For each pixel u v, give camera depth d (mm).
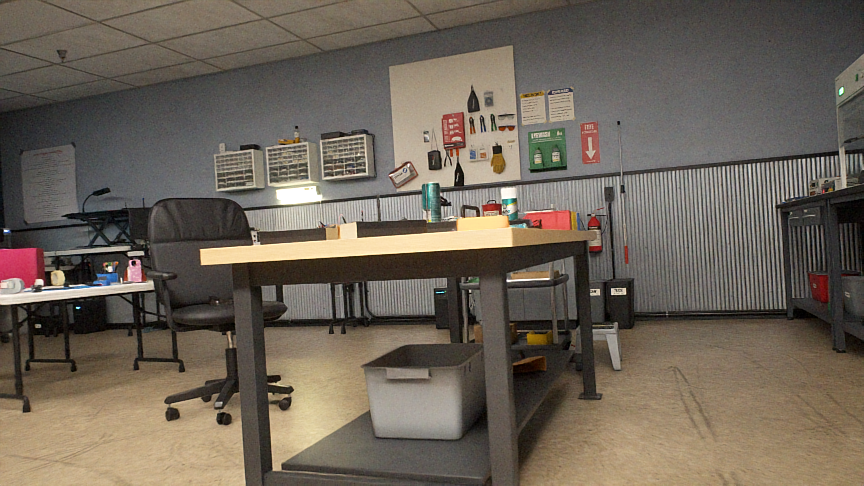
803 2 4862
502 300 1302
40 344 6278
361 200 6197
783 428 2249
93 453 2461
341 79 6261
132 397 3468
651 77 5257
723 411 2505
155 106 7079
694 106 5148
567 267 4975
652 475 1885
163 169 7062
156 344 5714
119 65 6353
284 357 4526
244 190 6693
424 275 1370
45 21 5114
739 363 3381
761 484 1770
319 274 1461
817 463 1900
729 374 3139
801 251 4889
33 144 7752
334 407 2961
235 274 1530
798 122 4894
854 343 3741
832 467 1862
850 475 1795
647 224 5280
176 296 3076
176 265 3101
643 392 2886
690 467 1931
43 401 3507
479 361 1837
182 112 6951
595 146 5426
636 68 5297
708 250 5120
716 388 2877
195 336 6147
